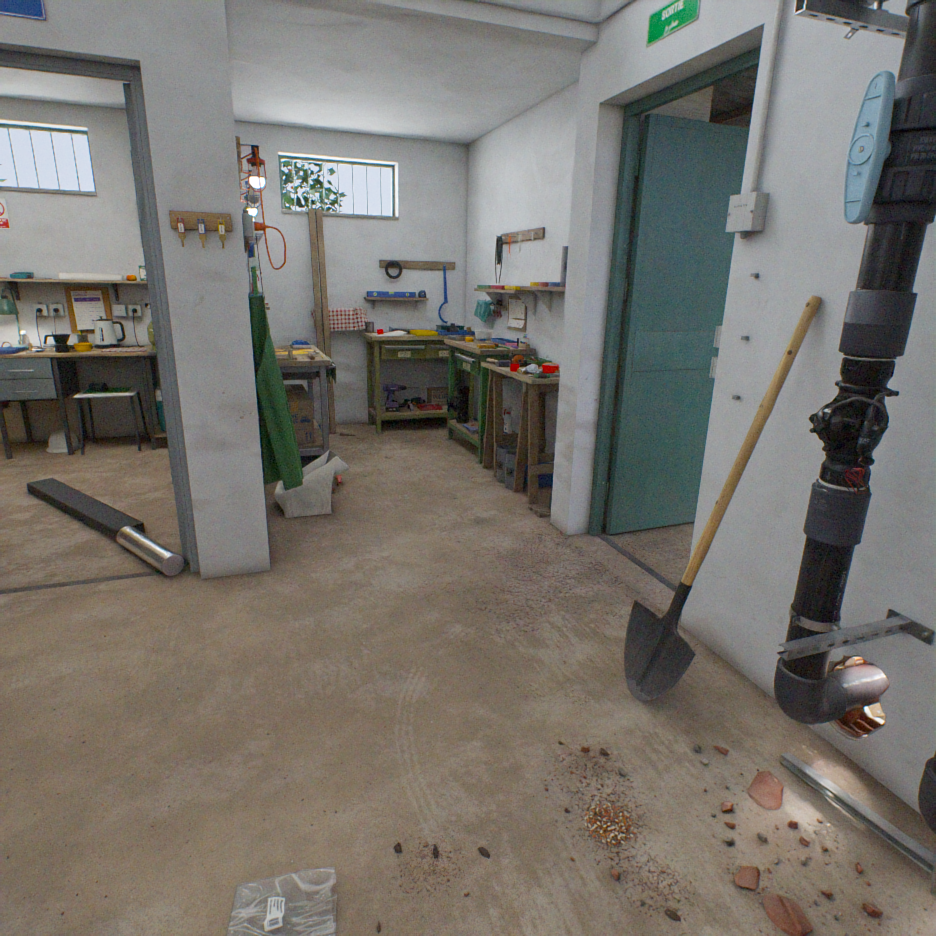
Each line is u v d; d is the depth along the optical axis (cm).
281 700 197.4
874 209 132.1
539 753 177.6
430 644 229.6
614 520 329.7
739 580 214.2
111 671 209.9
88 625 237.0
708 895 137.2
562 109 387.0
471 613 251.6
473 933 128.1
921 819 158.3
